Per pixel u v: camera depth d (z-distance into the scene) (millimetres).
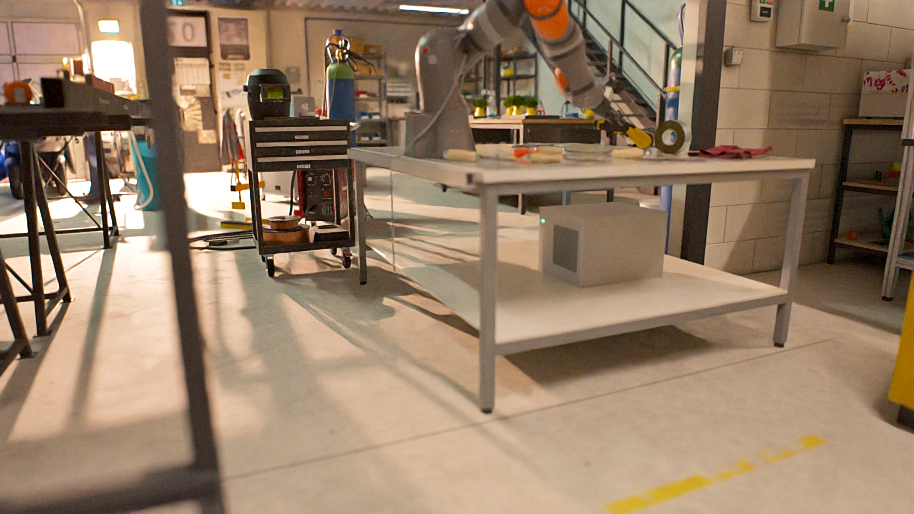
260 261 3556
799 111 3087
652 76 7657
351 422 1647
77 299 2796
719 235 3040
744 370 1965
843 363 2006
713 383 1871
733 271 3143
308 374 1962
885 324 2387
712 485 1342
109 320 2495
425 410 1715
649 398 1776
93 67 8859
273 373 1969
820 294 2817
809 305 2650
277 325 2435
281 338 2289
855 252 3564
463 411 1708
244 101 9556
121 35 8919
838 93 3190
